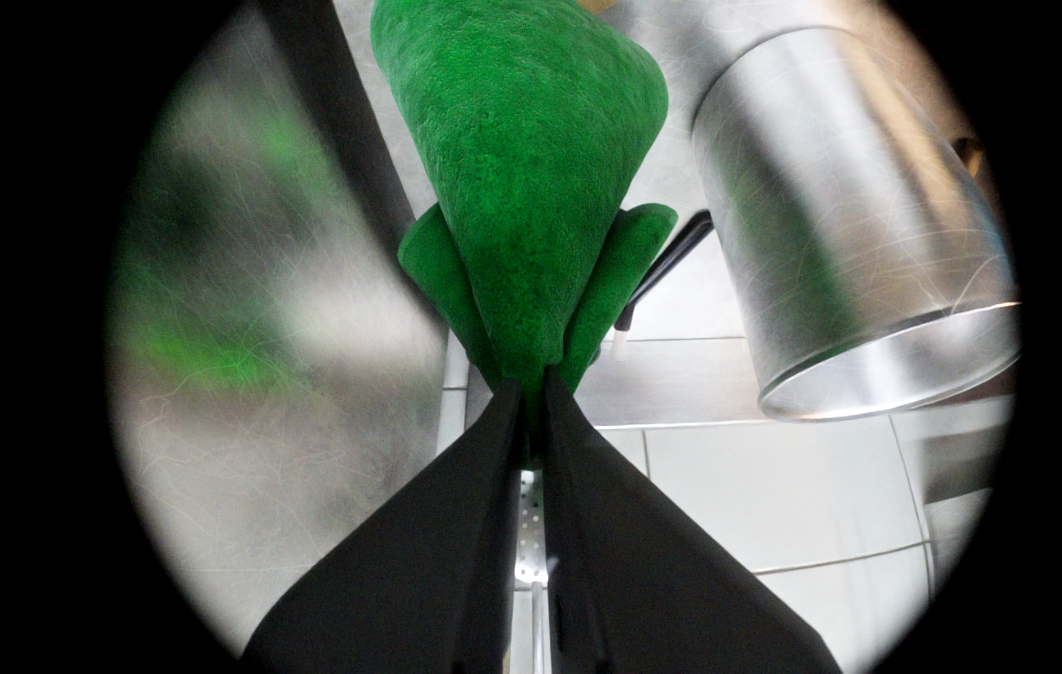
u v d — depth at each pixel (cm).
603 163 11.3
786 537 37.9
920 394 17.5
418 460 32.6
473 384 42.8
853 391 19.2
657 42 17.6
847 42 15.6
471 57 10.5
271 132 14.9
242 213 13.5
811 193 13.5
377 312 25.7
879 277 11.2
